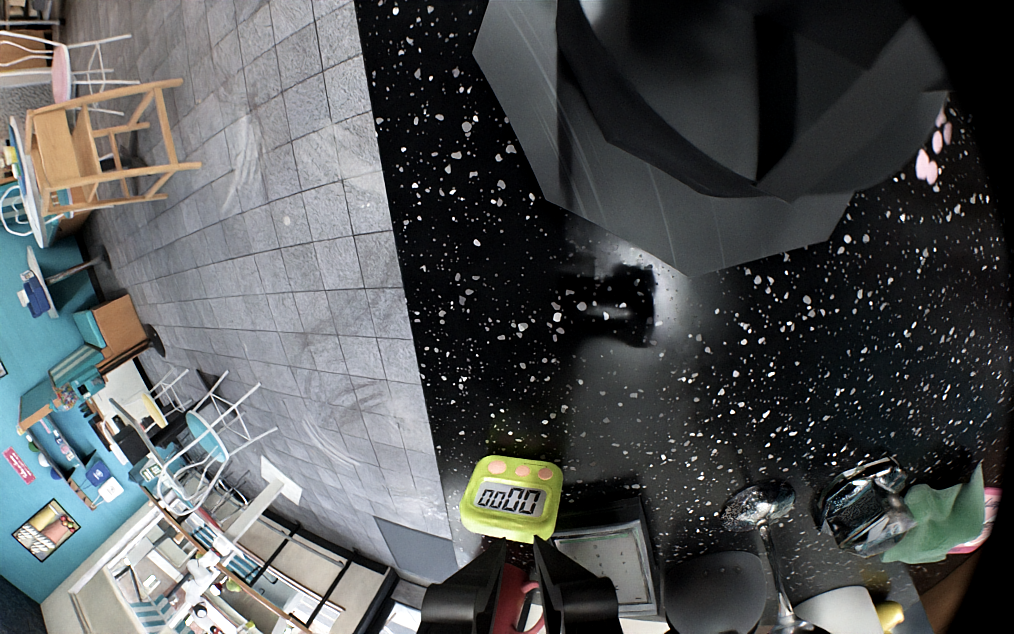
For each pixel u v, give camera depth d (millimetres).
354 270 1192
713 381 156
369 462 1788
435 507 1758
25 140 632
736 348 141
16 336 1962
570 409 209
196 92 1051
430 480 1638
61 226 1908
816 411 125
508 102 129
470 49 128
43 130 606
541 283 179
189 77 1021
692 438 178
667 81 54
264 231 1283
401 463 1663
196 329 1985
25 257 1969
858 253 82
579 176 134
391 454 1658
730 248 115
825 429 125
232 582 2180
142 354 2991
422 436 1485
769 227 100
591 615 79
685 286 142
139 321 2540
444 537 1916
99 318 2151
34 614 1502
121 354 2438
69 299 2524
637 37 51
